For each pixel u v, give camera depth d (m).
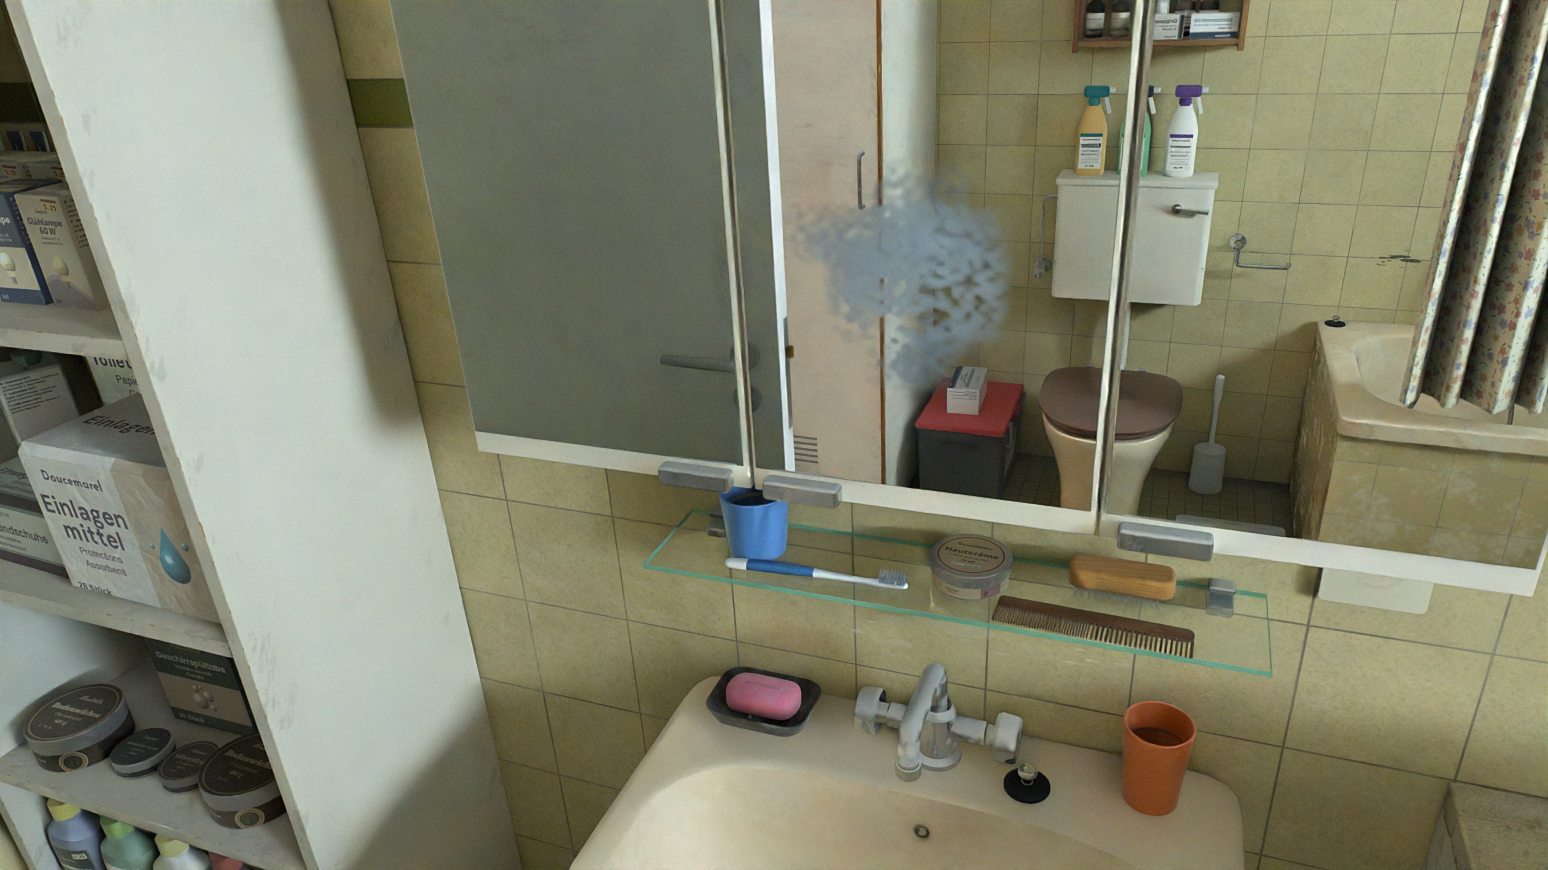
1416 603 0.924
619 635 1.316
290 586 1.105
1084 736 1.125
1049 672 1.106
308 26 1.045
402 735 1.304
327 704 1.175
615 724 1.392
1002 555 1.004
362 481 1.188
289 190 1.046
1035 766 1.071
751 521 1.042
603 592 1.294
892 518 1.094
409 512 1.269
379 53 1.076
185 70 0.924
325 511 1.140
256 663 1.073
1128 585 0.952
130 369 1.221
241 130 0.985
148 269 0.912
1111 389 0.794
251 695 1.086
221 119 0.964
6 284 1.033
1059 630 0.936
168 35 0.905
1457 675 0.948
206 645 1.076
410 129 1.103
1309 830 1.074
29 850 1.465
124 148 0.879
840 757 1.133
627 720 1.379
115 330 0.945
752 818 1.152
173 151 0.922
